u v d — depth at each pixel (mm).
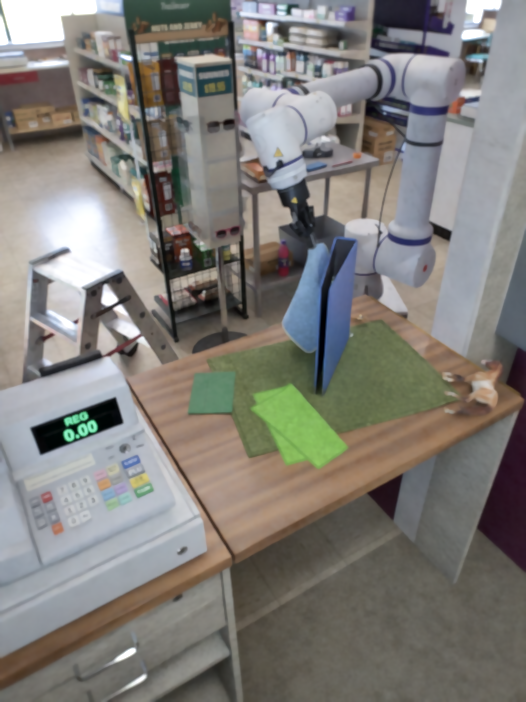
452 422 1295
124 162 5053
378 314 1695
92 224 4665
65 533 881
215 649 1292
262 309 3470
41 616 854
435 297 3549
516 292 1435
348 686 1661
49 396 951
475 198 1303
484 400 1292
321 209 4840
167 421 1318
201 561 1008
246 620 1834
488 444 1537
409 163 1728
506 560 1996
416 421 1301
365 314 1697
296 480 1160
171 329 3237
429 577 1948
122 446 990
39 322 2419
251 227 4544
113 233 4499
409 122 1679
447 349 1537
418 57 1597
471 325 1463
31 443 929
